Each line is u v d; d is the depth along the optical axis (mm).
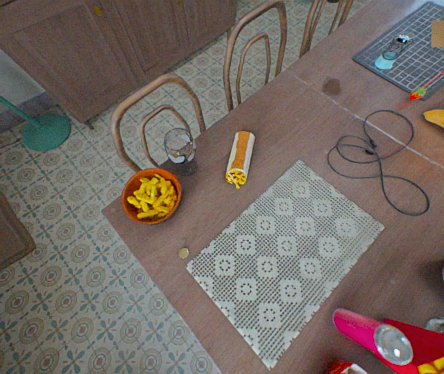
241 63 778
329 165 597
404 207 548
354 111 665
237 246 515
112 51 1281
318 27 1960
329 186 570
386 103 672
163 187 502
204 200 566
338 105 680
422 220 536
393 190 566
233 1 1646
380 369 431
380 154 607
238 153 569
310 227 531
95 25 1149
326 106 675
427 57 730
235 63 1824
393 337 332
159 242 528
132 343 1092
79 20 1090
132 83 1518
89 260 1246
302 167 590
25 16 968
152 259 513
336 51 763
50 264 1244
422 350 339
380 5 838
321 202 553
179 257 514
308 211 545
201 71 1798
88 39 1164
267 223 535
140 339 1097
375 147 615
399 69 717
